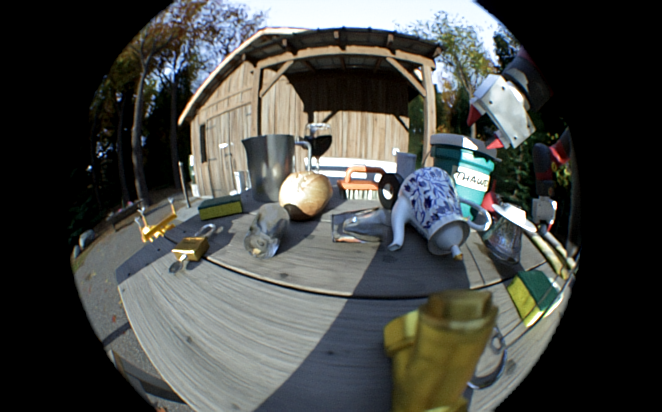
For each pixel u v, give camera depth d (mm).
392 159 2148
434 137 275
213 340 63
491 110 82
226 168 2694
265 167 314
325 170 1744
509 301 53
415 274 137
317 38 761
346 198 380
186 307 80
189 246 141
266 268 150
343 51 831
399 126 1898
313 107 2030
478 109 105
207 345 57
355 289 127
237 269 144
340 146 2216
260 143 289
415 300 106
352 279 140
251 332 80
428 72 739
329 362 65
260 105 1232
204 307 88
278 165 324
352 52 823
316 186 247
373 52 783
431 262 151
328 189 272
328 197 271
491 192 298
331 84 1813
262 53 907
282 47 880
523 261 85
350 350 73
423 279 128
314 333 86
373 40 724
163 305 68
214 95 2063
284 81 1873
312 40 797
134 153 1709
